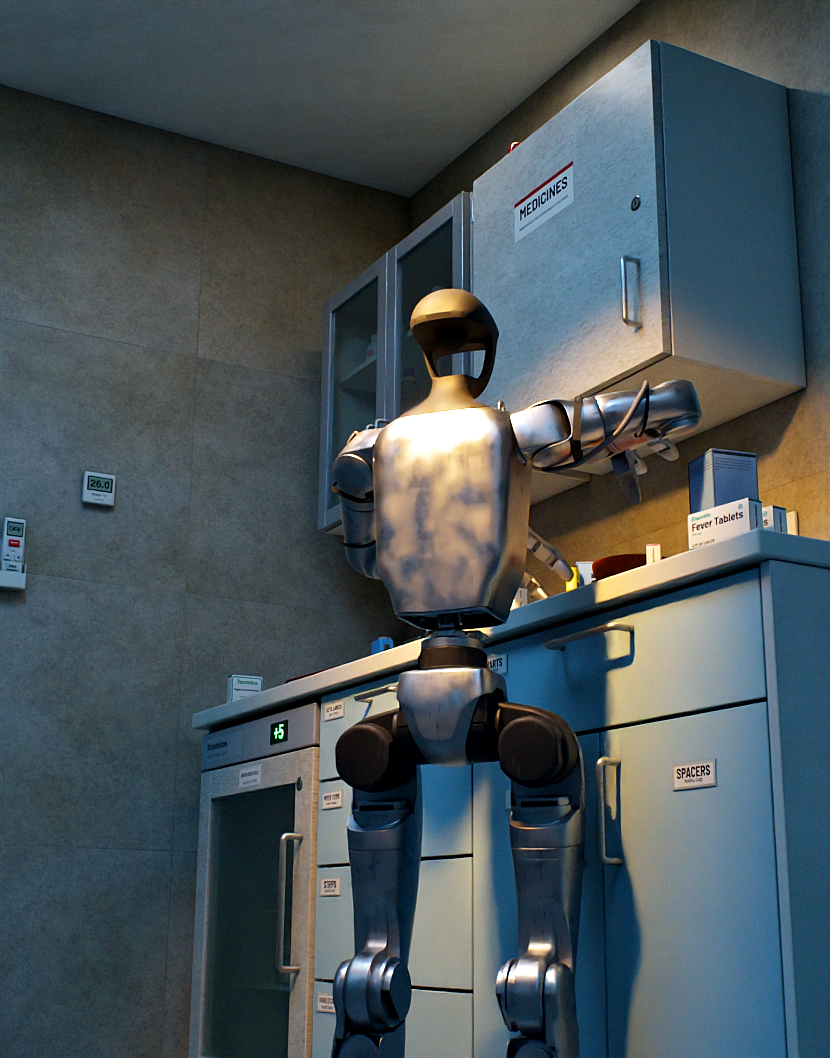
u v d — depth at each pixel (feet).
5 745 10.500
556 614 6.895
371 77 11.519
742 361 8.268
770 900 5.507
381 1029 6.237
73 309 11.531
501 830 7.169
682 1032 5.831
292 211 12.745
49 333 11.386
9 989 10.133
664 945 5.998
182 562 11.489
